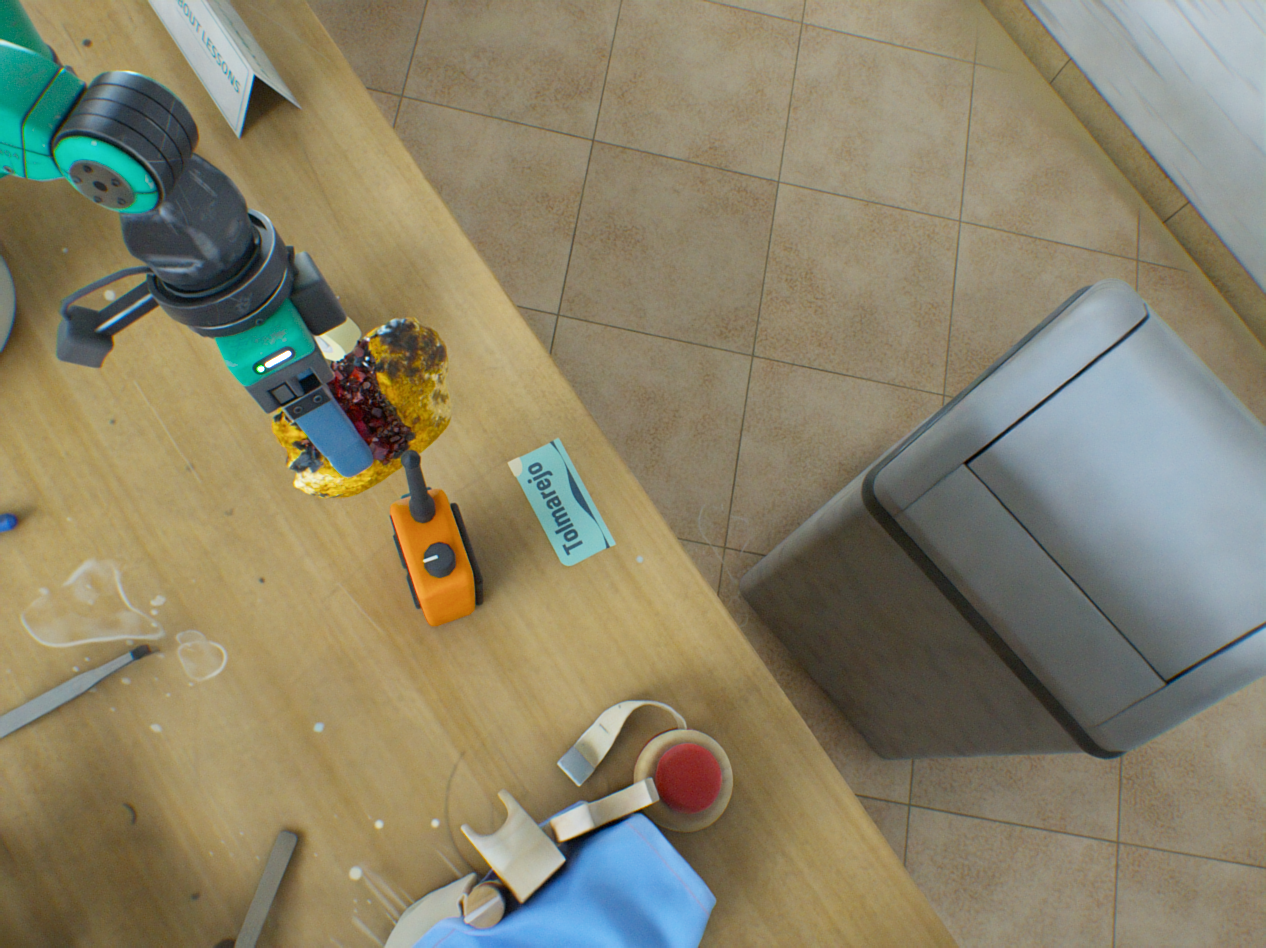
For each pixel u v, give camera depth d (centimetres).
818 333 183.2
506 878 55.8
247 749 67.7
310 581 71.0
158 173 40.2
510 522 73.8
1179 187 191.7
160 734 67.3
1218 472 91.9
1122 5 181.6
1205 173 185.6
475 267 78.6
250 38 79.9
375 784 68.1
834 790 71.8
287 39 81.6
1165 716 99.7
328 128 80.0
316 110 80.3
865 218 190.5
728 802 70.6
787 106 194.6
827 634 147.0
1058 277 192.3
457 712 69.9
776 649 167.4
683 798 65.1
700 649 73.1
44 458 70.9
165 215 42.0
